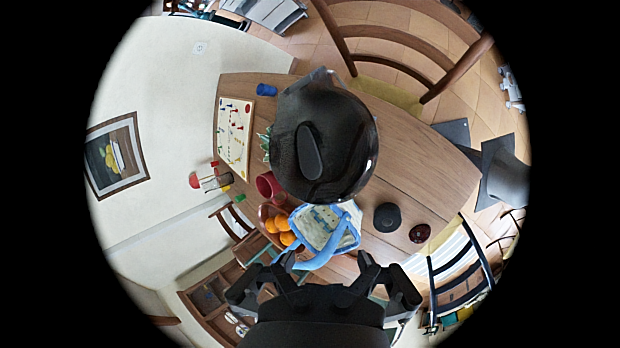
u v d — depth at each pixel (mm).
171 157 526
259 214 524
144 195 351
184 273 746
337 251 260
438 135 179
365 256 104
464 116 416
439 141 180
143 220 326
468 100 344
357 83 499
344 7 579
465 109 392
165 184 522
